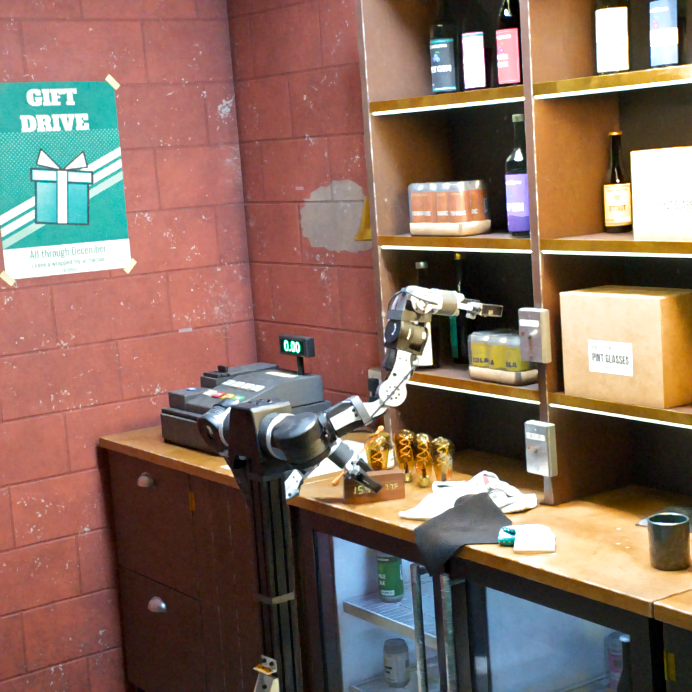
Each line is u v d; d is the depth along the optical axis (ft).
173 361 15.831
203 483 13.656
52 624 15.275
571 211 11.043
